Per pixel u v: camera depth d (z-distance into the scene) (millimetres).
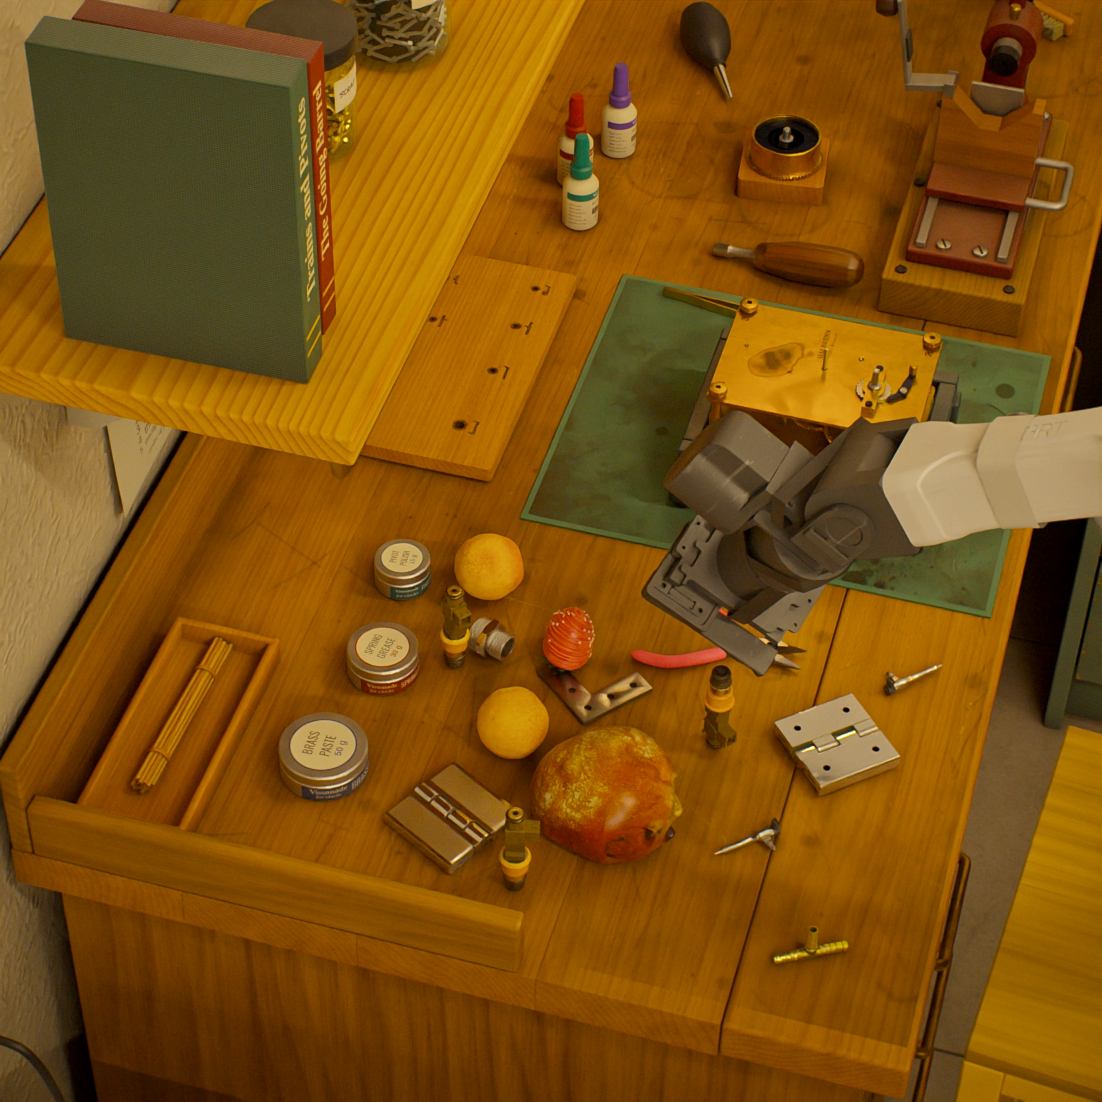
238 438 1569
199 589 2050
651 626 2028
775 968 1801
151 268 1548
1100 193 2421
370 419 1573
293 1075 1997
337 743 1906
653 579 1817
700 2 2558
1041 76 2551
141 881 1848
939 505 1633
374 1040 1935
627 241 2363
